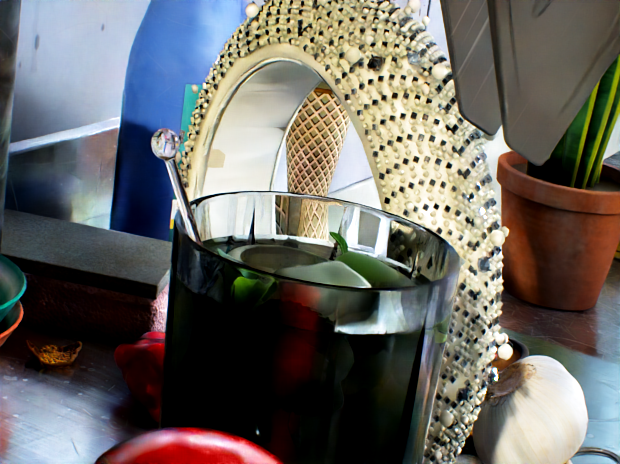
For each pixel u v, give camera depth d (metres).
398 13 0.553
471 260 0.517
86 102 0.965
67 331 0.767
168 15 0.834
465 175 0.521
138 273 0.768
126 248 0.800
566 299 1.117
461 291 0.517
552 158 1.131
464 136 0.526
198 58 0.833
